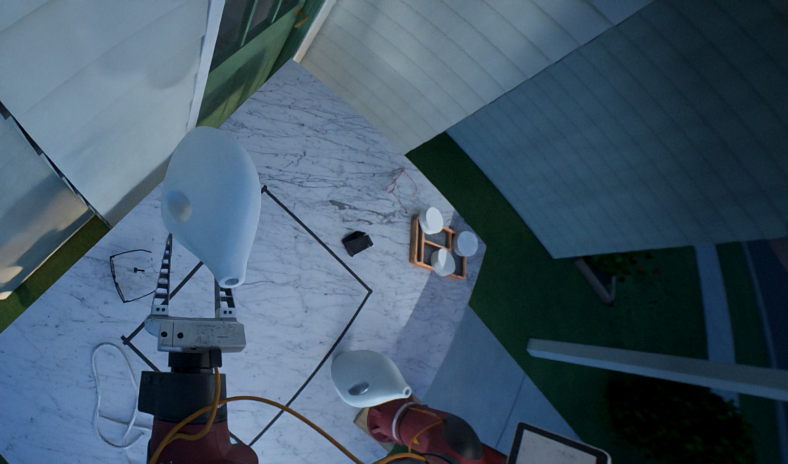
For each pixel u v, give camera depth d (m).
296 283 0.815
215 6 0.464
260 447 0.636
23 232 1.209
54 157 0.459
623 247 1.002
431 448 0.381
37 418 0.666
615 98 0.791
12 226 1.096
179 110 0.747
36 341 0.752
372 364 0.561
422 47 1.051
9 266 1.325
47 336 0.759
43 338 0.756
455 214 0.881
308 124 1.012
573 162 1.164
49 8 0.250
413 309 0.763
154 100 0.578
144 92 0.529
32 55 0.276
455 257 0.806
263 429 0.657
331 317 0.772
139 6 0.338
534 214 1.611
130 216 0.891
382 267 0.821
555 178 1.332
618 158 0.886
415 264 0.806
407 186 0.925
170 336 0.251
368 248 0.846
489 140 1.718
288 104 1.041
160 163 0.971
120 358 0.742
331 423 0.649
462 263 0.792
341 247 0.851
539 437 0.247
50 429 0.656
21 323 0.769
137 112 0.562
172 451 0.204
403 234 0.860
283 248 0.854
